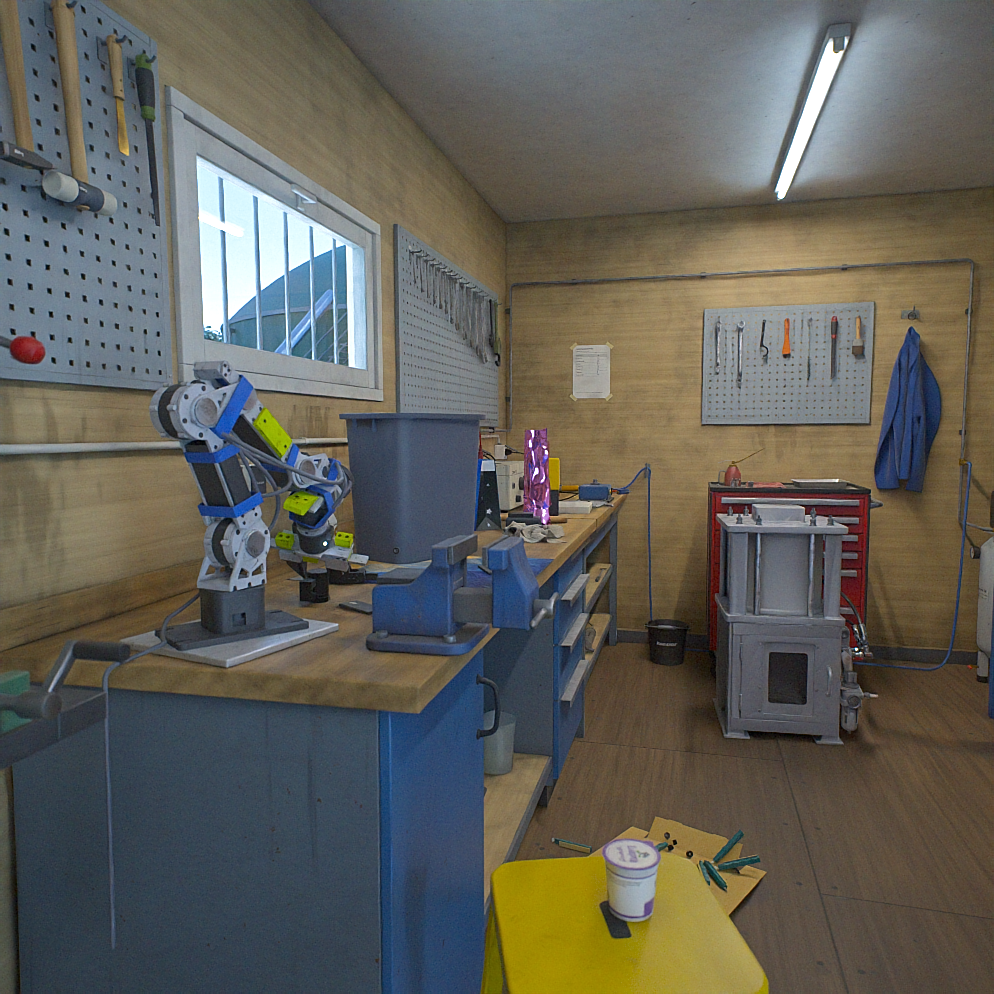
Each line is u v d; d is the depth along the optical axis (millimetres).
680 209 4208
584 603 3057
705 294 4238
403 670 1104
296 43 2124
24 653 1204
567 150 3318
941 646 4102
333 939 1124
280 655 1181
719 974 826
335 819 1108
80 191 1291
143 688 1143
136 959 1209
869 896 2065
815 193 3951
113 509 1478
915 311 3997
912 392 3933
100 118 1414
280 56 2044
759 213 4140
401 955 1139
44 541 1325
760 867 2194
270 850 1137
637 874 898
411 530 1972
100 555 1449
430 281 3165
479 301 3873
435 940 1293
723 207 4178
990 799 2607
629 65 2558
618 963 841
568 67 2569
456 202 3547
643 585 4446
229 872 1157
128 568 1520
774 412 4186
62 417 1357
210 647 1185
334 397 2415
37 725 758
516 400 4536
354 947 1117
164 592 1577
